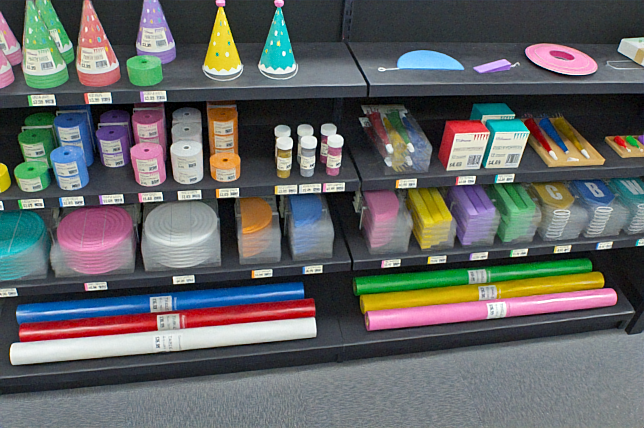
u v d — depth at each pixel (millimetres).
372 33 1763
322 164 1709
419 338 2081
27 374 1835
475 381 2121
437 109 1986
